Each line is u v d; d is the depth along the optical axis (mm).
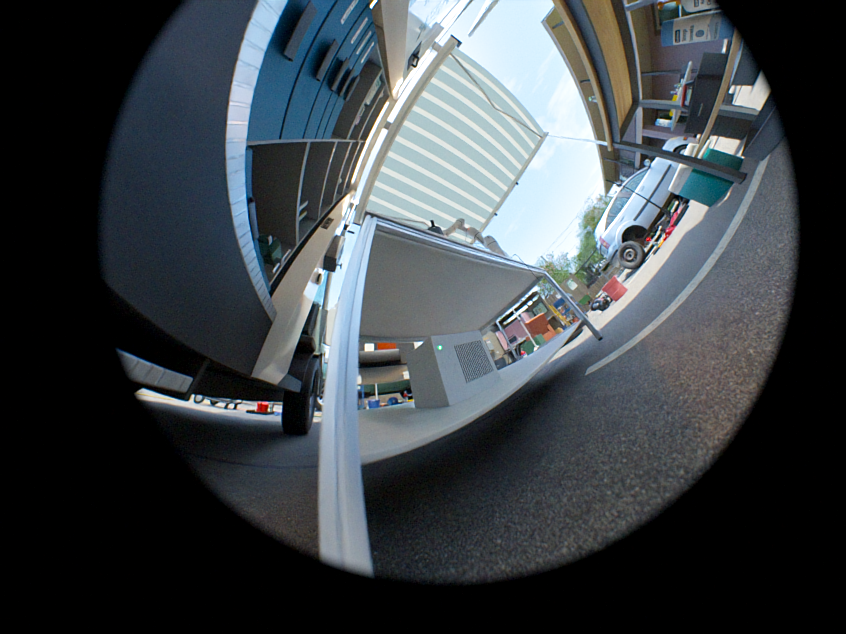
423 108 1513
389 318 938
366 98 706
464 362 463
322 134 458
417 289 826
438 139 1751
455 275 854
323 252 750
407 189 2021
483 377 428
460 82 1392
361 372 1001
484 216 2564
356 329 189
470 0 659
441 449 293
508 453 179
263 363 199
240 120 88
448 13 426
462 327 1466
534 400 475
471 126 1727
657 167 1466
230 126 77
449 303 1033
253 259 213
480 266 881
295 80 181
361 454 65
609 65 329
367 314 843
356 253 327
